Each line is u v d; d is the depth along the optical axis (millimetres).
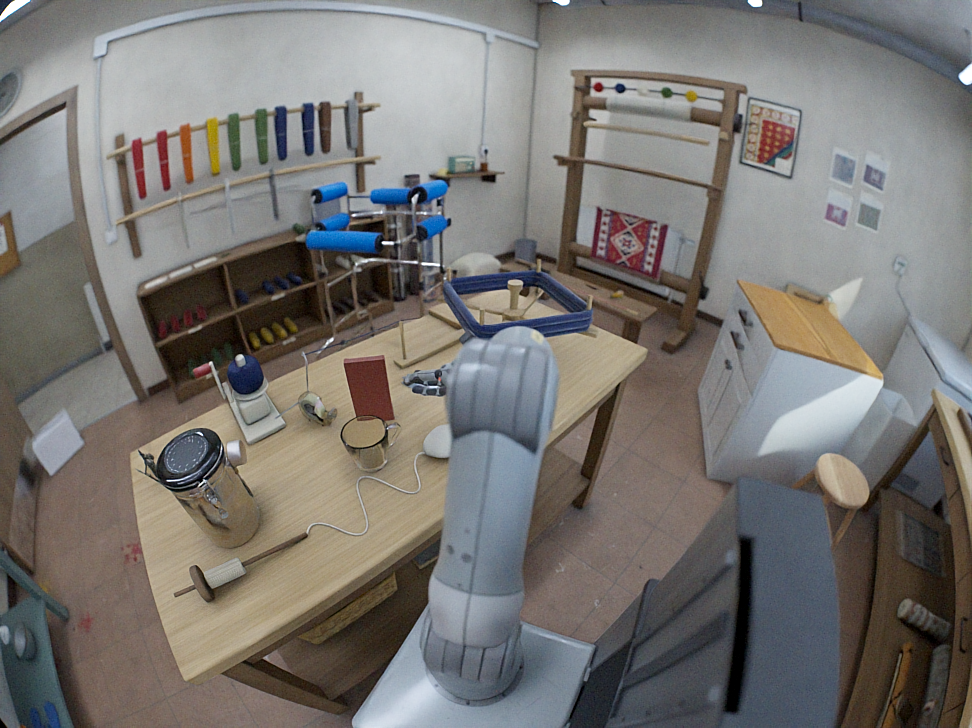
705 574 225
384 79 2209
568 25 2651
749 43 1768
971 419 725
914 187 1378
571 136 2687
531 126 3515
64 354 1893
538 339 377
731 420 1537
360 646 828
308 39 1636
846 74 1359
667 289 3231
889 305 1888
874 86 1236
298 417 789
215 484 441
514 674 378
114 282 1434
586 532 1426
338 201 2318
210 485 417
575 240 3243
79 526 956
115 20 549
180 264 1775
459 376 286
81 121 789
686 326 2731
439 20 2154
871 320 2048
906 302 1761
